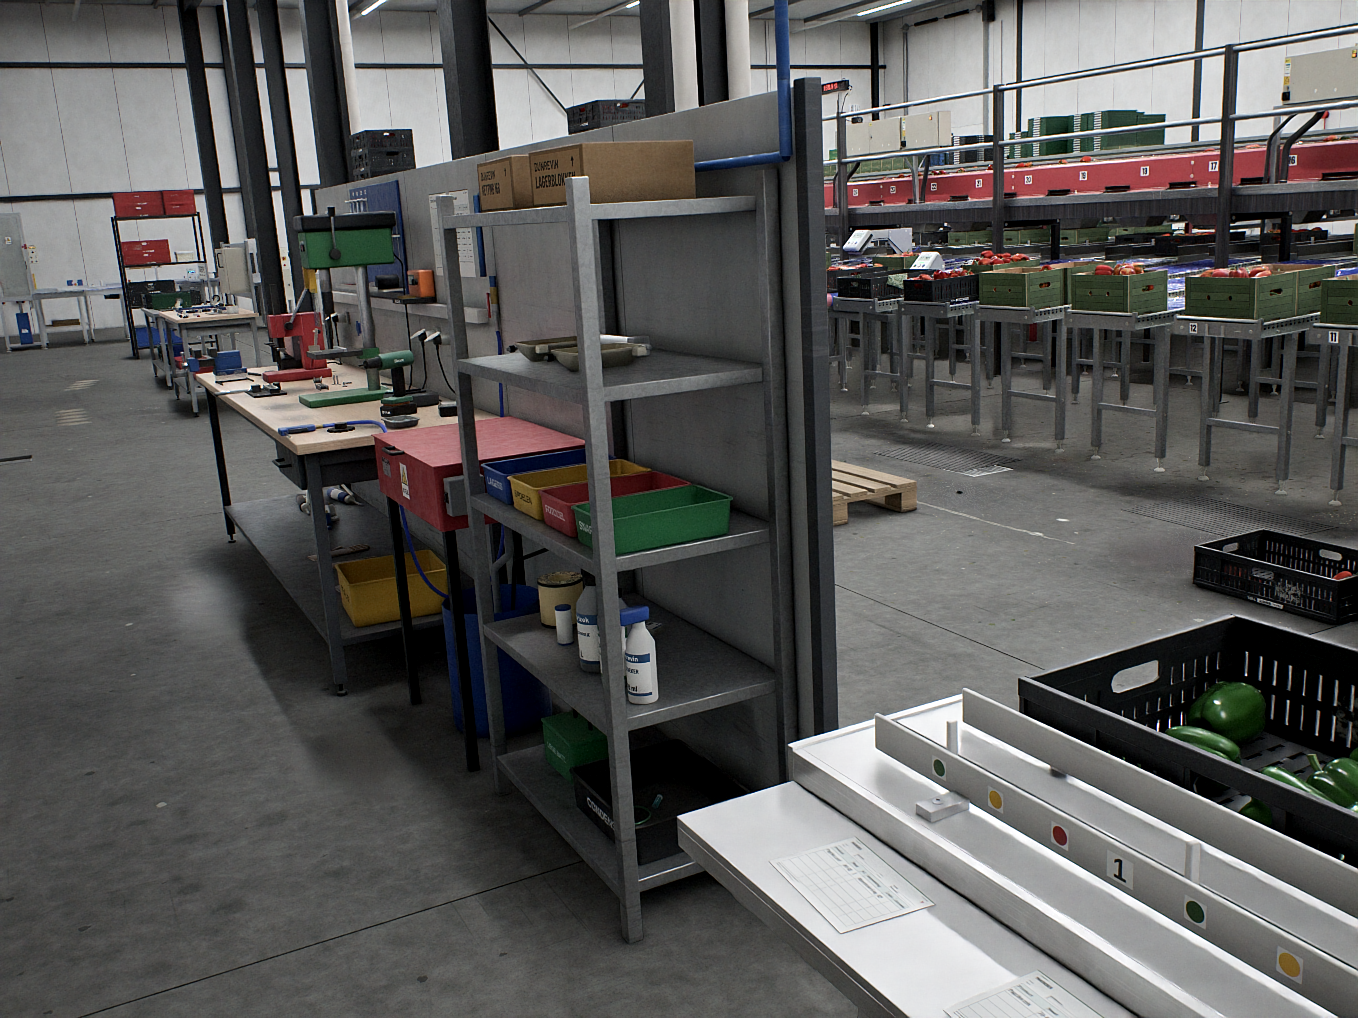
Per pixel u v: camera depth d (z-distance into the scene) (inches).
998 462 281.30
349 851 121.52
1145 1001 38.83
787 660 105.45
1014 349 487.00
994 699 149.13
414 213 186.56
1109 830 47.76
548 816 117.45
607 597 96.04
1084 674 60.52
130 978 102.55
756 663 111.12
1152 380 388.41
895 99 1218.93
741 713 116.92
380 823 126.91
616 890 104.00
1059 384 285.19
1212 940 39.75
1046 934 42.59
